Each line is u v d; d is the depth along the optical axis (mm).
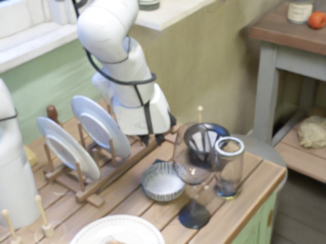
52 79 1130
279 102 2609
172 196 910
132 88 705
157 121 798
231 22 1809
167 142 1118
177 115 1722
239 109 2182
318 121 2126
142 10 1197
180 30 1538
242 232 971
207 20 1656
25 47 1018
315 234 1983
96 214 923
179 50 1575
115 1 595
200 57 1709
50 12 1127
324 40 1587
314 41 1589
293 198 2171
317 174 1990
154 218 905
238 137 1749
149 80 708
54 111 1088
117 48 604
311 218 2060
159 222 895
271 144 2220
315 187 2227
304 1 1662
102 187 991
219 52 1816
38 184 1012
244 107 2223
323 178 1967
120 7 596
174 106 1681
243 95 2161
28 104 1097
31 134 1138
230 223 883
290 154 2115
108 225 878
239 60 1990
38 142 1148
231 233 863
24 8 1085
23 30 1105
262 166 1021
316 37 1613
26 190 869
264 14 2029
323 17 1629
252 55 2082
